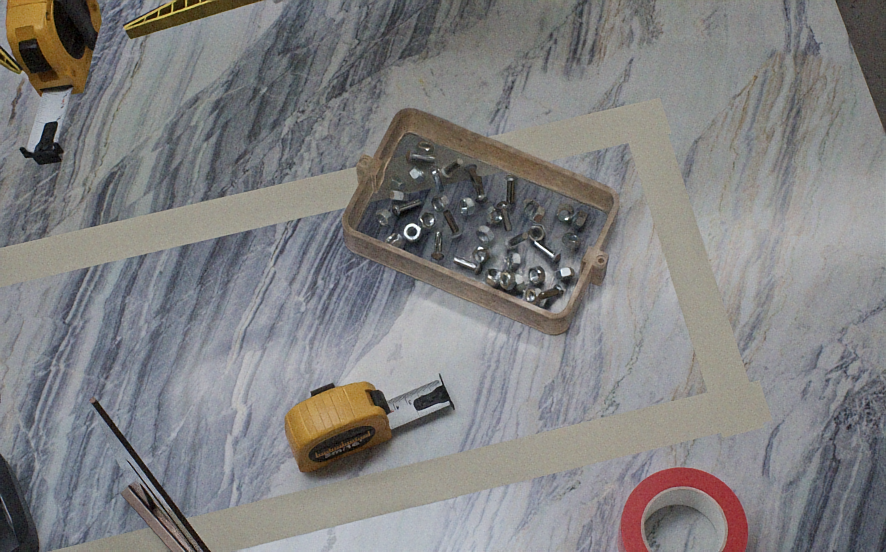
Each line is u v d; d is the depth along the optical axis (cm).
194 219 157.5
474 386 151.6
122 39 164.2
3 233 157.2
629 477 148.5
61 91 133.3
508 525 147.1
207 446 149.8
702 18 164.6
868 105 161.1
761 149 159.6
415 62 163.1
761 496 147.8
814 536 146.5
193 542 138.8
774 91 161.7
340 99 161.8
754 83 162.0
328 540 146.8
